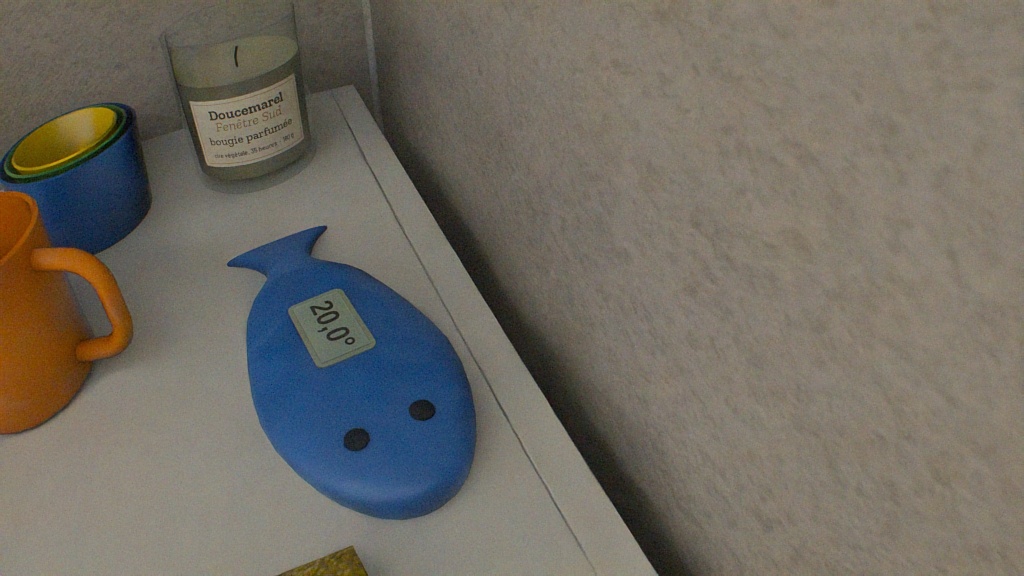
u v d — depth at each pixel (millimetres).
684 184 163
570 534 206
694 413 188
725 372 168
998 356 90
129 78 386
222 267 307
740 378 162
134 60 381
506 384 253
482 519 211
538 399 247
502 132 267
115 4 354
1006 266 86
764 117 129
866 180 109
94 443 228
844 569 138
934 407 106
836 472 135
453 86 308
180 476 220
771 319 145
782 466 154
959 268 94
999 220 85
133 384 252
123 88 387
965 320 96
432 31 315
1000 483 93
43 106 367
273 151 343
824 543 144
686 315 179
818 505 144
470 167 318
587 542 204
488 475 223
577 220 226
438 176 376
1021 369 86
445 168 358
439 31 305
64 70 361
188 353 265
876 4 95
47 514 203
